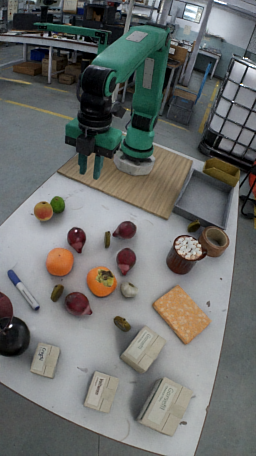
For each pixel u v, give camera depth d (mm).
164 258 753
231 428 991
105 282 594
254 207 2346
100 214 824
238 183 1144
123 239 772
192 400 481
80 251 693
